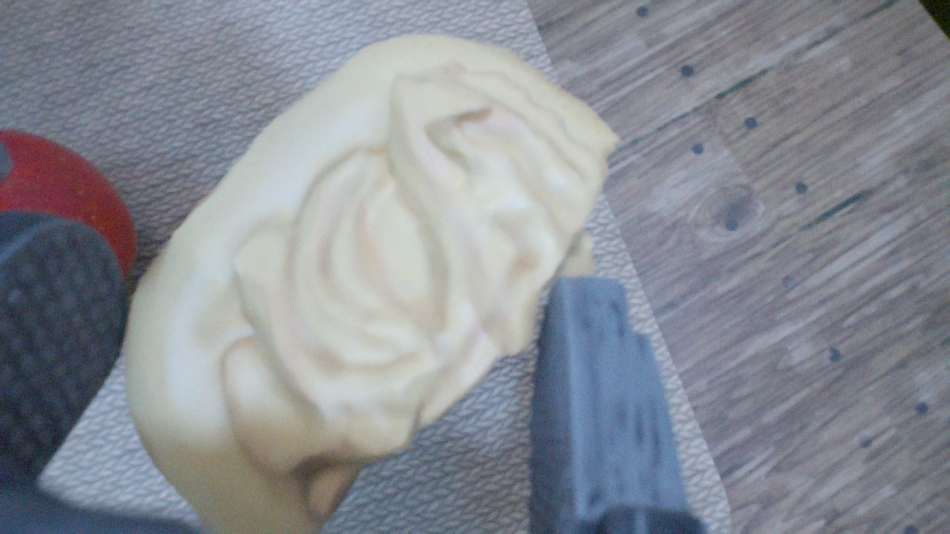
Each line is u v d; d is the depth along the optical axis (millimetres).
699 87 244
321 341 109
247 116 242
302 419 108
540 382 107
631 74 245
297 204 124
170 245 121
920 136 238
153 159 239
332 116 126
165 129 241
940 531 212
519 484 215
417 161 111
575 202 109
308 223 118
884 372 222
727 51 246
